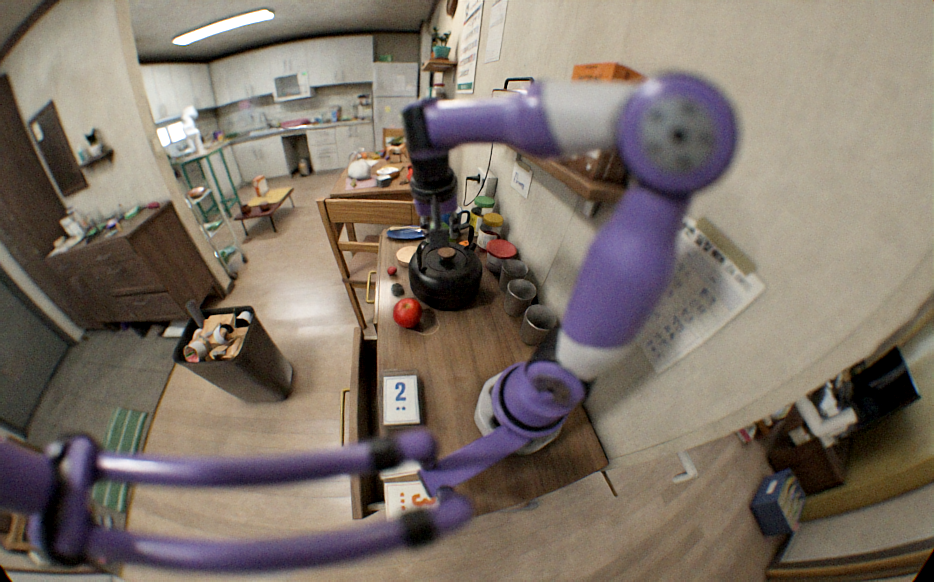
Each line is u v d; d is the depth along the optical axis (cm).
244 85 216.6
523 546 60.6
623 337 14.7
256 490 60.8
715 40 10.6
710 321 18.2
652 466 82.2
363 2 143.7
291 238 201.1
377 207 80.8
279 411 91.4
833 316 6.3
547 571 51.5
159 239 76.7
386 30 244.3
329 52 229.8
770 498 40.5
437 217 30.1
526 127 12.5
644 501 69.4
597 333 15.5
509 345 48.9
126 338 85.7
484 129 15.3
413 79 263.0
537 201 53.6
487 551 59.3
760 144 10.9
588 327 16.0
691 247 20.3
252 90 226.6
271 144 275.9
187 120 144.0
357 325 139.2
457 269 51.9
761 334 12.7
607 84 9.4
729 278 16.1
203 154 167.9
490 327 52.2
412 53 280.6
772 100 8.3
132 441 46.5
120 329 87.9
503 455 25.5
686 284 21.2
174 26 65.6
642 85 7.7
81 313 59.2
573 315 17.5
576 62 31.4
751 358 13.4
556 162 31.3
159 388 75.0
